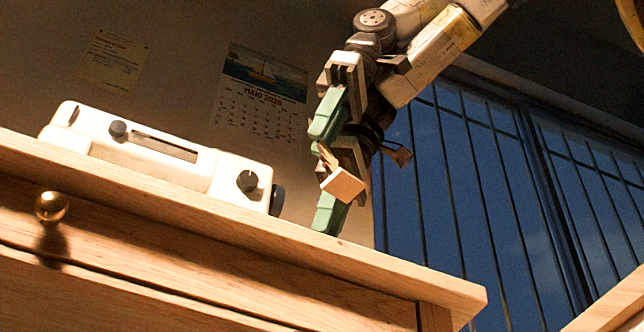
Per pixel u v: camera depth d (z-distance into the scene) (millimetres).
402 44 2547
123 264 700
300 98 1893
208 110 1690
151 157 1057
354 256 801
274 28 2111
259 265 775
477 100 2708
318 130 931
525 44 2899
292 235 783
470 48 2628
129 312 736
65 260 679
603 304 863
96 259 690
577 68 2954
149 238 737
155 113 1599
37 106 1457
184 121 1622
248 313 727
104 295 688
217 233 773
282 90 1884
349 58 1008
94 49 1669
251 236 775
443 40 1103
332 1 2416
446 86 2670
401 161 1025
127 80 1638
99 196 741
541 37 3040
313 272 803
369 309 798
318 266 805
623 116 2786
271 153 1673
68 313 738
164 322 746
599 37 3381
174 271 720
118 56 1689
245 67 1888
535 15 3217
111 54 1683
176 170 1064
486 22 1097
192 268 733
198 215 756
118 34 1753
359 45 1067
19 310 737
